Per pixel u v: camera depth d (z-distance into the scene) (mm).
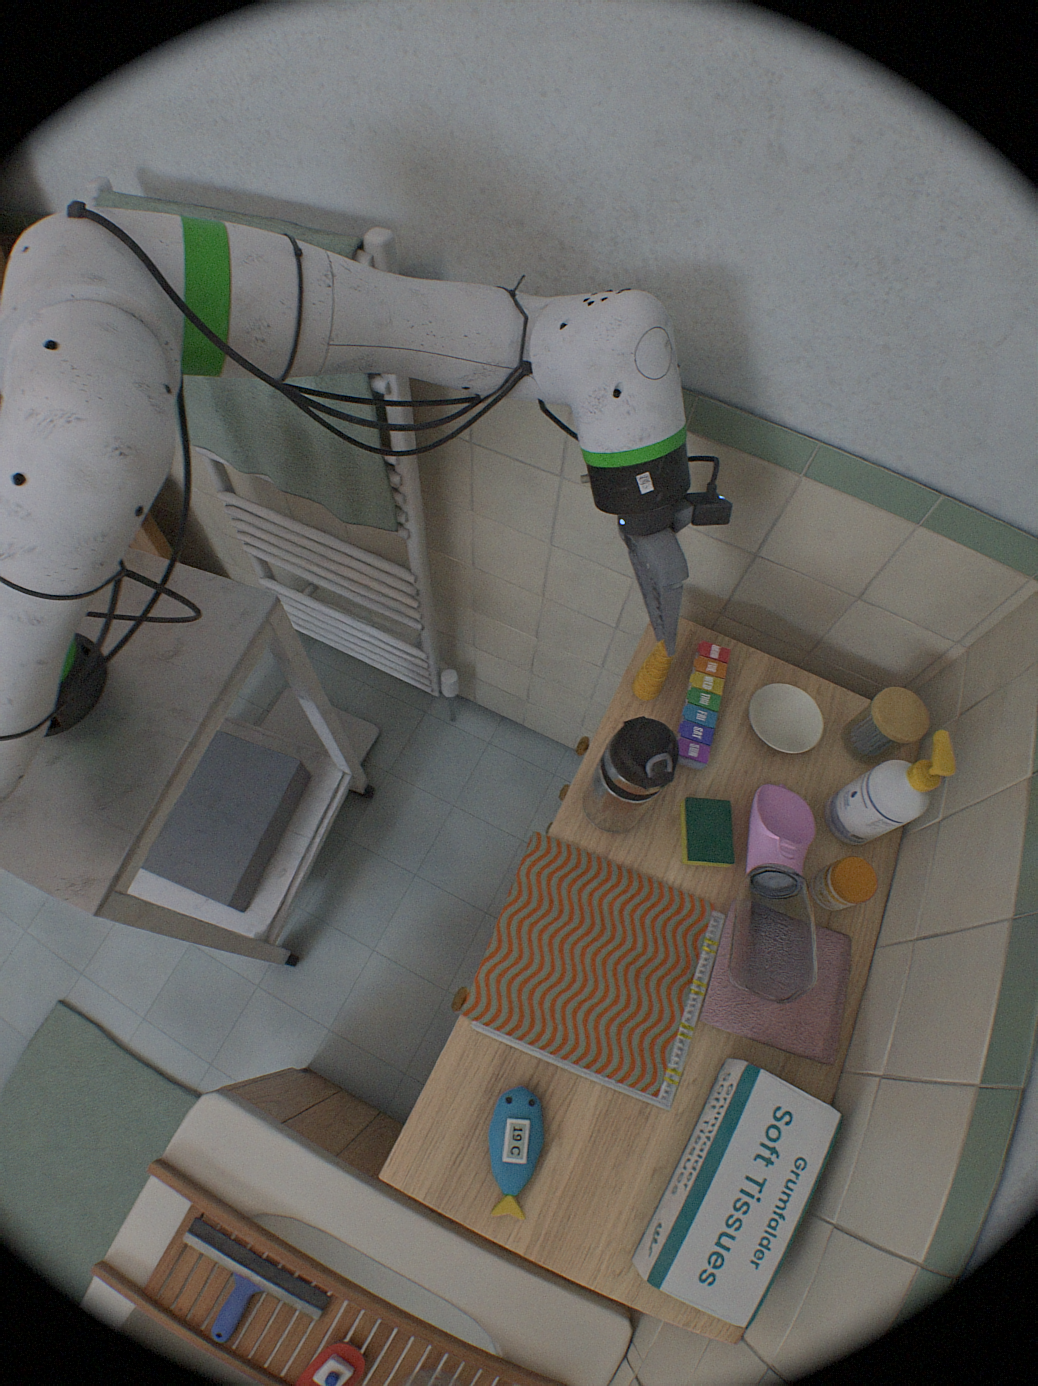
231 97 655
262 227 686
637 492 607
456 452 1006
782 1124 591
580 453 893
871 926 749
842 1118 594
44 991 1416
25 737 523
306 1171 849
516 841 1628
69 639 477
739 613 1008
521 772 1710
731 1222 551
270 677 1812
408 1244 813
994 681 735
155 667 836
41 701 508
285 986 1457
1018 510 657
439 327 562
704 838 769
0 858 715
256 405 935
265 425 965
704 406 744
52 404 320
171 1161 843
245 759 1364
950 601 793
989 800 645
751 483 802
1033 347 519
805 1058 682
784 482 777
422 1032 1425
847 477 728
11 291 361
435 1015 1443
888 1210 484
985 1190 393
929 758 822
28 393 322
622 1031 690
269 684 1802
